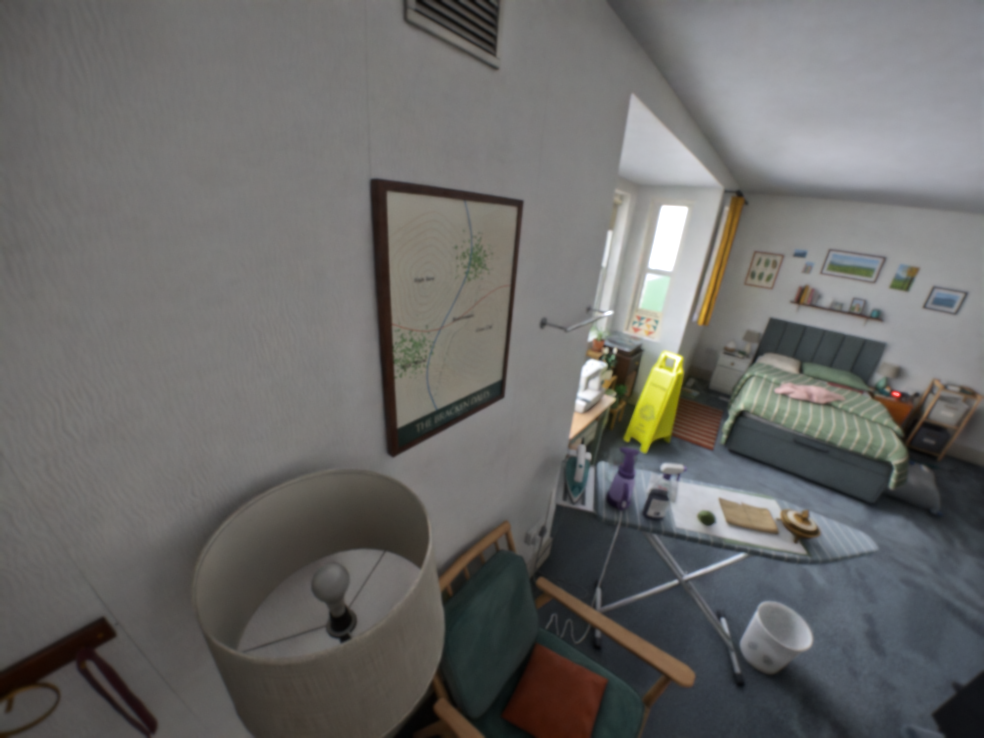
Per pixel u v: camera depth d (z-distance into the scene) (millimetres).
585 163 1092
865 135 1599
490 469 1256
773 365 3932
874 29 819
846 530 1337
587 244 1281
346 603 881
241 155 432
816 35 898
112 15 298
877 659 1641
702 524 1347
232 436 540
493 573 1233
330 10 444
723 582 2081
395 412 773
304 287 557
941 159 1711
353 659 380
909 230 3313
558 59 835
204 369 481
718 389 4761
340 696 390
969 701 888
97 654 440
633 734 1086
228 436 535
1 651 373
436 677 1094
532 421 1401
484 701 1146
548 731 1061
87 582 433
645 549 2296
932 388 3534
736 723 1412
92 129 318
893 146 1670
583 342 1551
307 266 549
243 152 432
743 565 2199
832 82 1149
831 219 3716
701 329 4854
